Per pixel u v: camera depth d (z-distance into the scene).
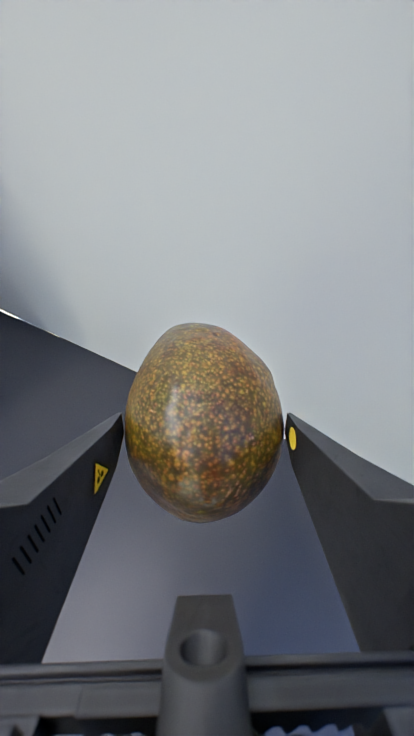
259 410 0.109
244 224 0.230
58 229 0.337
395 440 0.296
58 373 0.449
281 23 0.154
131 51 0.194
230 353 0.120
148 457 0.106
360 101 0.158
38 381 0.437
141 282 0.327
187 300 0.311
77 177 0.278
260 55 0.165
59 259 0.371
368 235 0.195
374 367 0.255
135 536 0.299
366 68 0.150
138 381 0.121
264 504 0.325
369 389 0.272
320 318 0.250
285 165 0.193
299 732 0.214
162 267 0.298
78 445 0.095
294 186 0.198
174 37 0.179
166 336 0.137
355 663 0.053
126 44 0.193
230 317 0.297
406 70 0.144
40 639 0.076
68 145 0.261
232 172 0.211
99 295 0.379
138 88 0.206
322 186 0.190
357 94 0.157
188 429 0.101
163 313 0.342
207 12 0.165
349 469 0.084
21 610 0.068
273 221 0.219
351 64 0.151
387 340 0.234
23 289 0.464
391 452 0.309
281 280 0.245
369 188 0.180
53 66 0.224
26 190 0.322
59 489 0.080
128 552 0.289
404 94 0.149
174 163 0.226
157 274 0.308
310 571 0.284
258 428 0.106
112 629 0.250
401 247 0.191
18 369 0.452
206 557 0.289
